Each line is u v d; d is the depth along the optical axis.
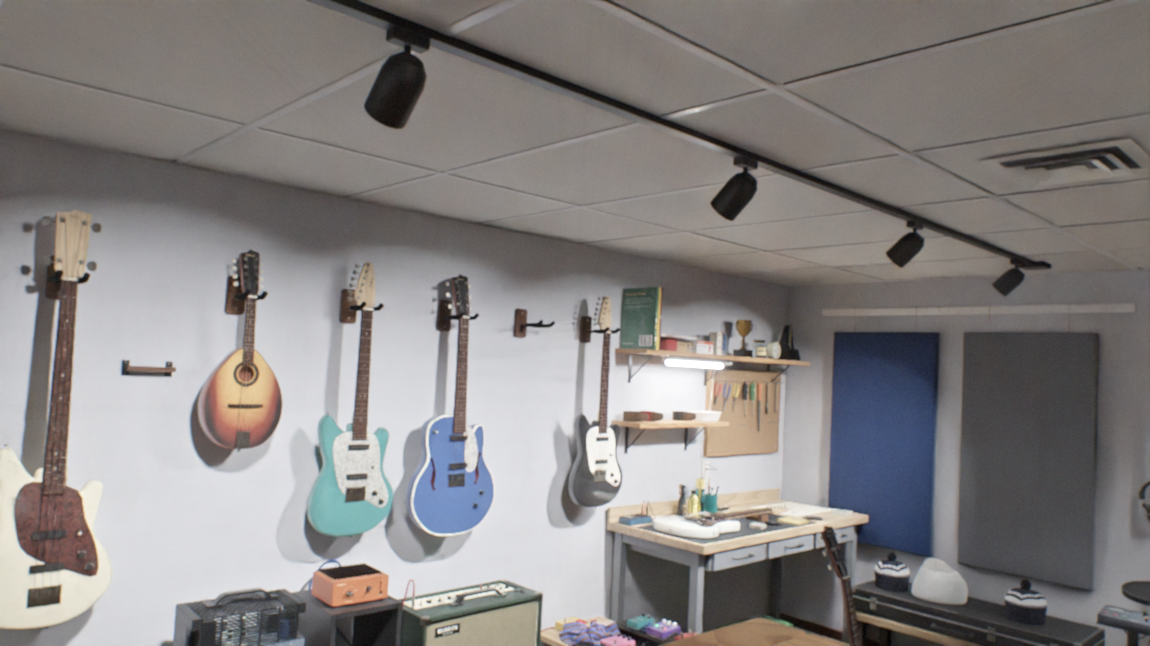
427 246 3.242
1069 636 3.543
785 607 4.943
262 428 2.616
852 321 4.754
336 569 2.808
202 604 2.433
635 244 3.758
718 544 3.559
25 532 2.174
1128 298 3.747
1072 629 3.651
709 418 4.261
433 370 3.261
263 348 2.783
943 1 1.229
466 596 2.940
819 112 1.760
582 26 1.386
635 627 3.445
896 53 1.433
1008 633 3.635
